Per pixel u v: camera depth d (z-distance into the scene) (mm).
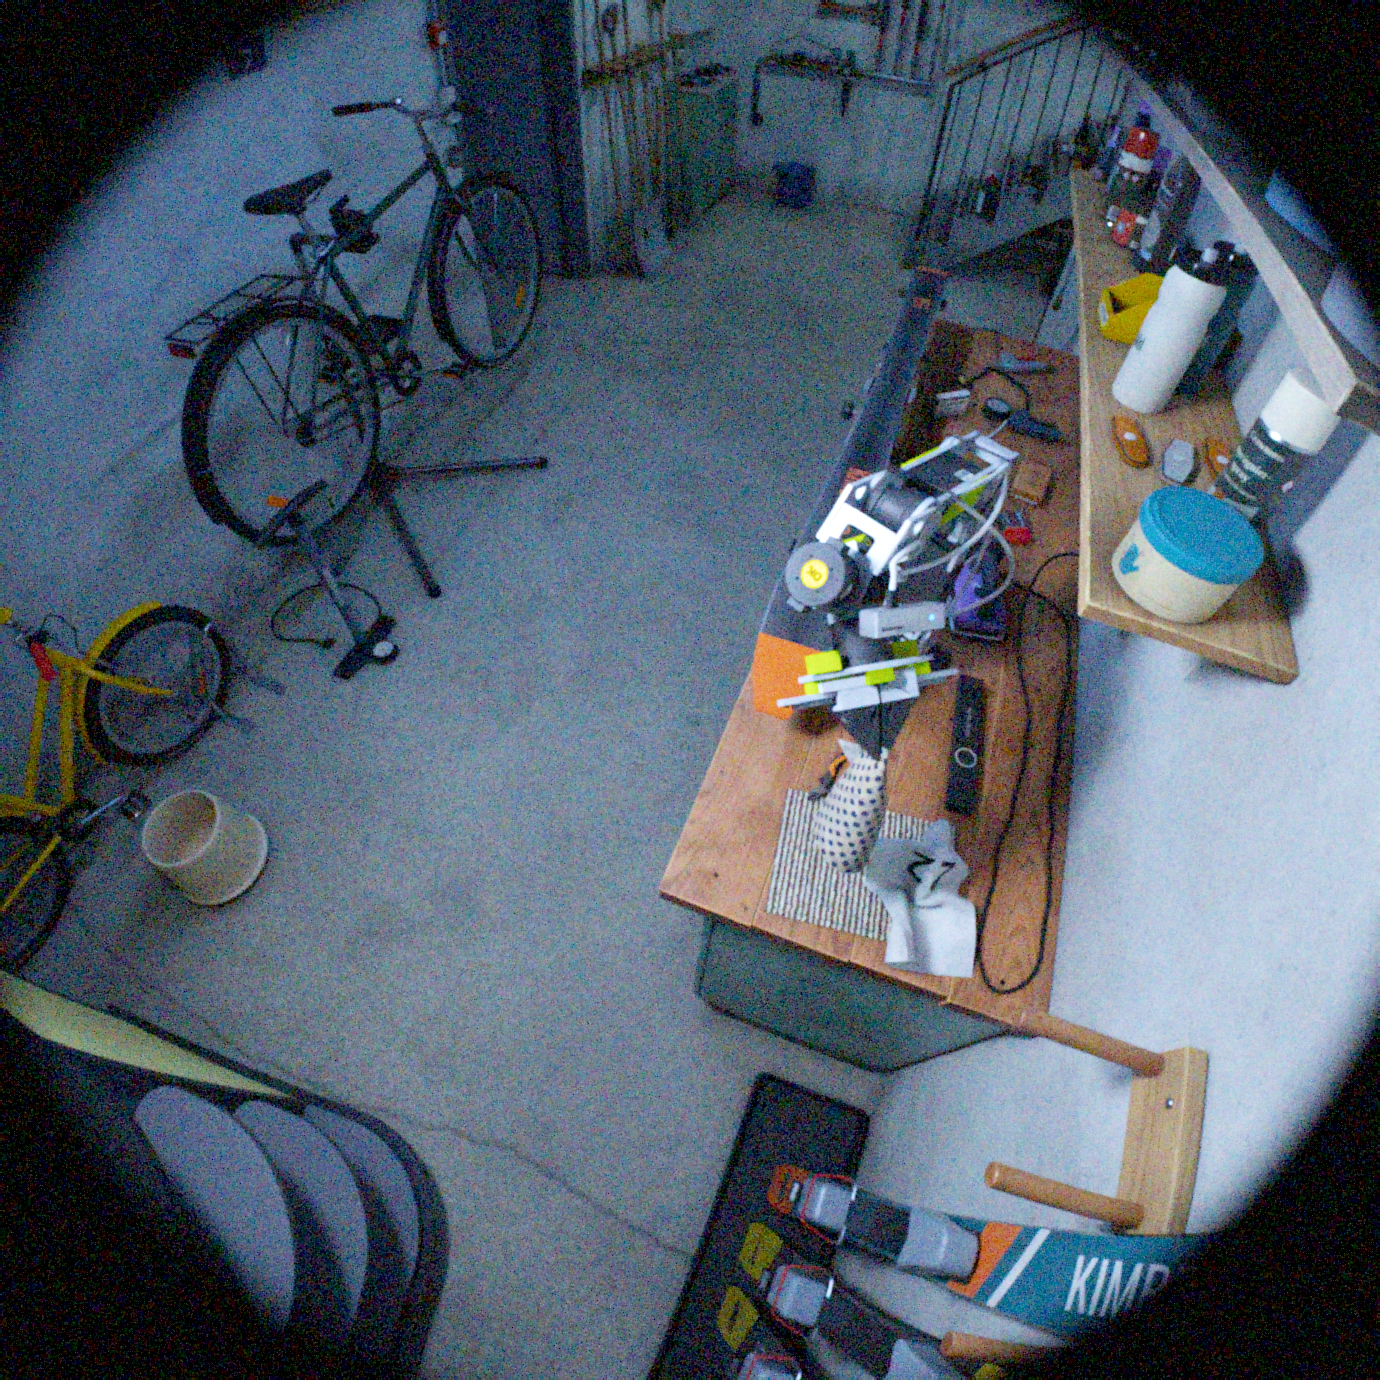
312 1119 1298
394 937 1714
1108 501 704
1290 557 636
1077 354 1942
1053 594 1305
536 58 3011
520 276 3945
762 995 1311
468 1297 1259
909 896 937
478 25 2945
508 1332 1222
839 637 708
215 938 1685
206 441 1592
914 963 890
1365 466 531
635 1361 1199
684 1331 1234
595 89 3269
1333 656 530
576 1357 1199
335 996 1620
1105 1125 629
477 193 2199
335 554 2526
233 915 1724
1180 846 693
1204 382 877
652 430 3018
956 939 898
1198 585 563
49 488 1582
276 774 1978
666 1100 1514
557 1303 1263
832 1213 949
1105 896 824
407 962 1679
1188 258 673
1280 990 466
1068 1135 689
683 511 2702
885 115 4249
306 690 2159
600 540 2594
